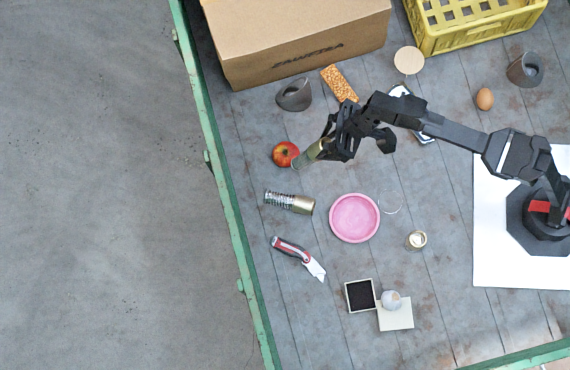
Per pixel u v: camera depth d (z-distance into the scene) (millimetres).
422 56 2068
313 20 1893
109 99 2736
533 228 1983
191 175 2676
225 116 2128
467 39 2090
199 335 2577
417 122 1690
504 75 2119
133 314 2598
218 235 2635
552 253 2010
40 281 2629
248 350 2562
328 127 1845
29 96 2750
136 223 2653
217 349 2566
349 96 2108
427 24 1975
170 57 2756
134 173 2685
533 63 2064
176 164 2685
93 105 2735
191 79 1867
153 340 2580
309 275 2041
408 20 2143
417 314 2013
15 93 2754
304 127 2114
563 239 2016
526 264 2017
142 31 2778
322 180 2086
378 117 1705
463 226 2049
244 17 1902
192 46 1988
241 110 2127
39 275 2633
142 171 2685
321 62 2101
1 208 2680
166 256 2629
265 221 2068
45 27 2794
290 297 2030
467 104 2108
